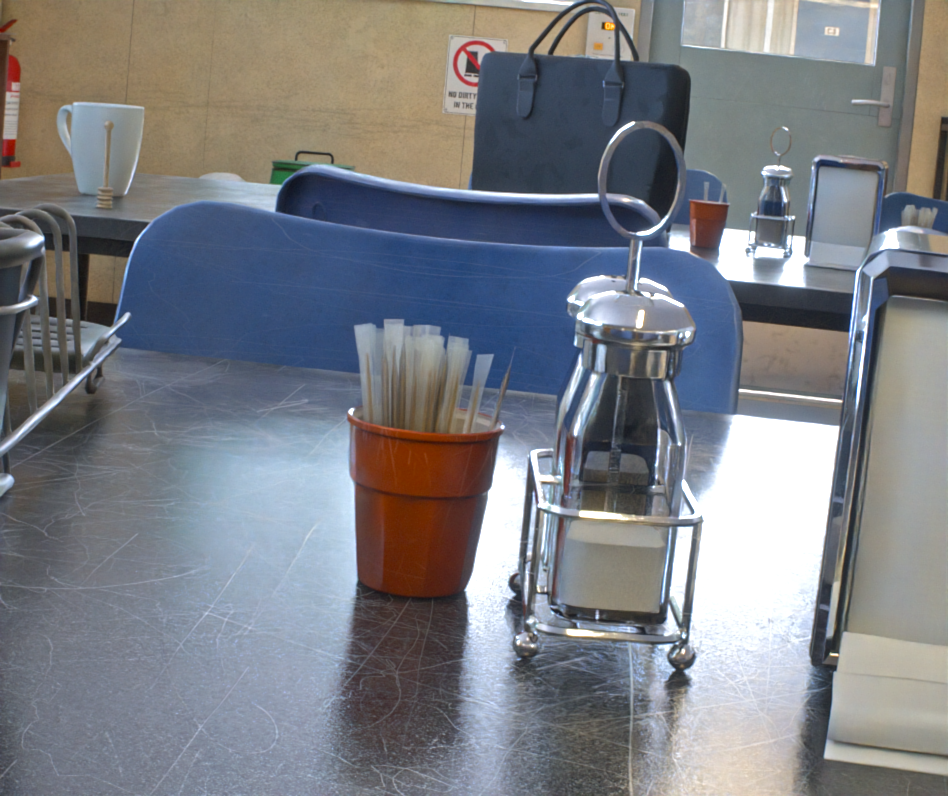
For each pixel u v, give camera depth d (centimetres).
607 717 52.3
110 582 61.3
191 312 124.7
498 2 580.7
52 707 48.7
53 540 65.9
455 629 59.7
